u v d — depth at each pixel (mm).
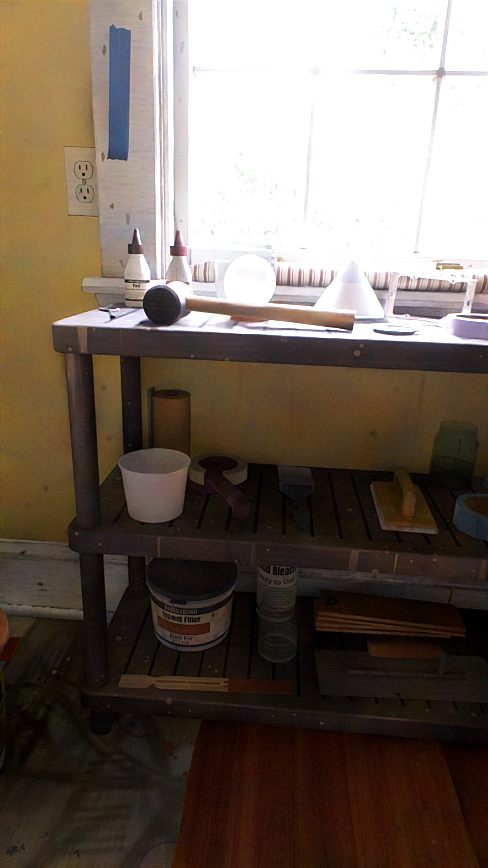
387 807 888
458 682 1000
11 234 1055
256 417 1140
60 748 965
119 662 1017
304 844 828
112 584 1274
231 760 957
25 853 802
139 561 1184
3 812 857
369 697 960
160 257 1044
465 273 975
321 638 1100
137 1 903
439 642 1103
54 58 955
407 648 981
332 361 731
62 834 827
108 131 967
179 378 1124
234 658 1038
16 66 963
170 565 1089
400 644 984
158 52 940
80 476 825
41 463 1209
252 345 731
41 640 1223
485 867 809
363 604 1149
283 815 869
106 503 935
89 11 912
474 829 861
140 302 956
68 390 788
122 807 869
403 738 1014
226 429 1153
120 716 1033
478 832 857
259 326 792
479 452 1131
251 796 897
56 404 1162
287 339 725
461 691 980
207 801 886
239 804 883
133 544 844
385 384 1098
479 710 943
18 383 1152
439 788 923
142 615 1148
